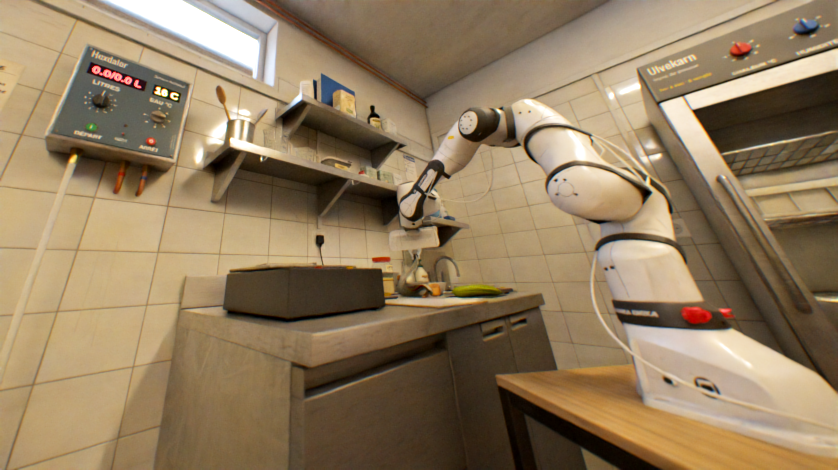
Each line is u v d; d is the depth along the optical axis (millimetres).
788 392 342
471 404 651
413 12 1843
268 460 428
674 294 453
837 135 1094
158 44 1139
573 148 596
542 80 1988
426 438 532
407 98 2515
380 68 2328
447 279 1936
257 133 1335
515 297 955
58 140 765
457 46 2129
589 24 1860
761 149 1213
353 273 694
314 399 419
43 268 746
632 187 517
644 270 479
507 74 2185
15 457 625
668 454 316
